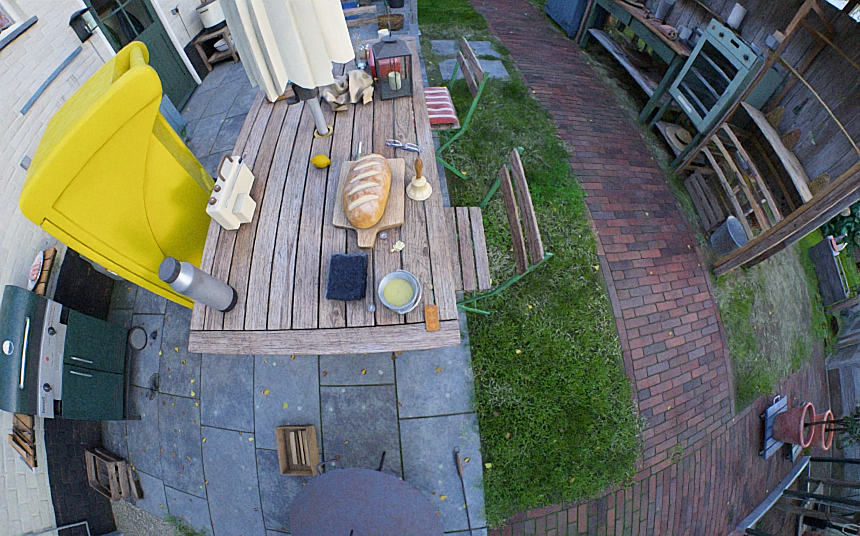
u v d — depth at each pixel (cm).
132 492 97.8
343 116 108.6
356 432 127.8
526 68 243.4
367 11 153.3
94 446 100.0
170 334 146.1
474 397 133.9
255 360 141.5
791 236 101.4
